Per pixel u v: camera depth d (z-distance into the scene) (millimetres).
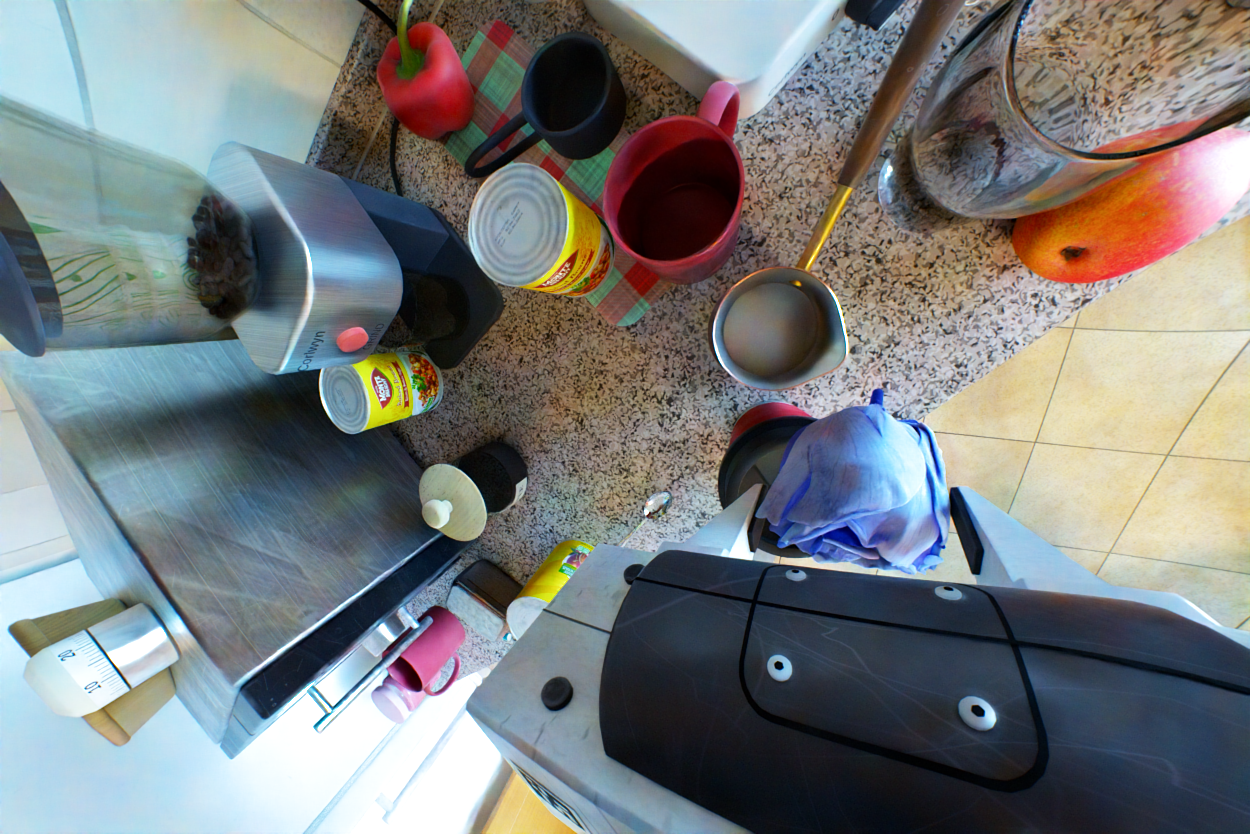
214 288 193
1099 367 776
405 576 344
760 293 267
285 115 276
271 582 258
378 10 241
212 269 191
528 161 297
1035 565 66
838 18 186
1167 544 820
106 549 259
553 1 249
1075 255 160
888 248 231
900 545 100
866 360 257
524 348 354
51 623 273
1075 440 837
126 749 385
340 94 287
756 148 240
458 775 1615
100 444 220
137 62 196
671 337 303
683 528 352
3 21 169
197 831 385
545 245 216
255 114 259
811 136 226
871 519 101
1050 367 817
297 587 270
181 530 231
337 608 283
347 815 493
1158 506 805
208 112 236
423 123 270
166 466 245
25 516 356
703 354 298
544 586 327
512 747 57
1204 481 762
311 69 262
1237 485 746
